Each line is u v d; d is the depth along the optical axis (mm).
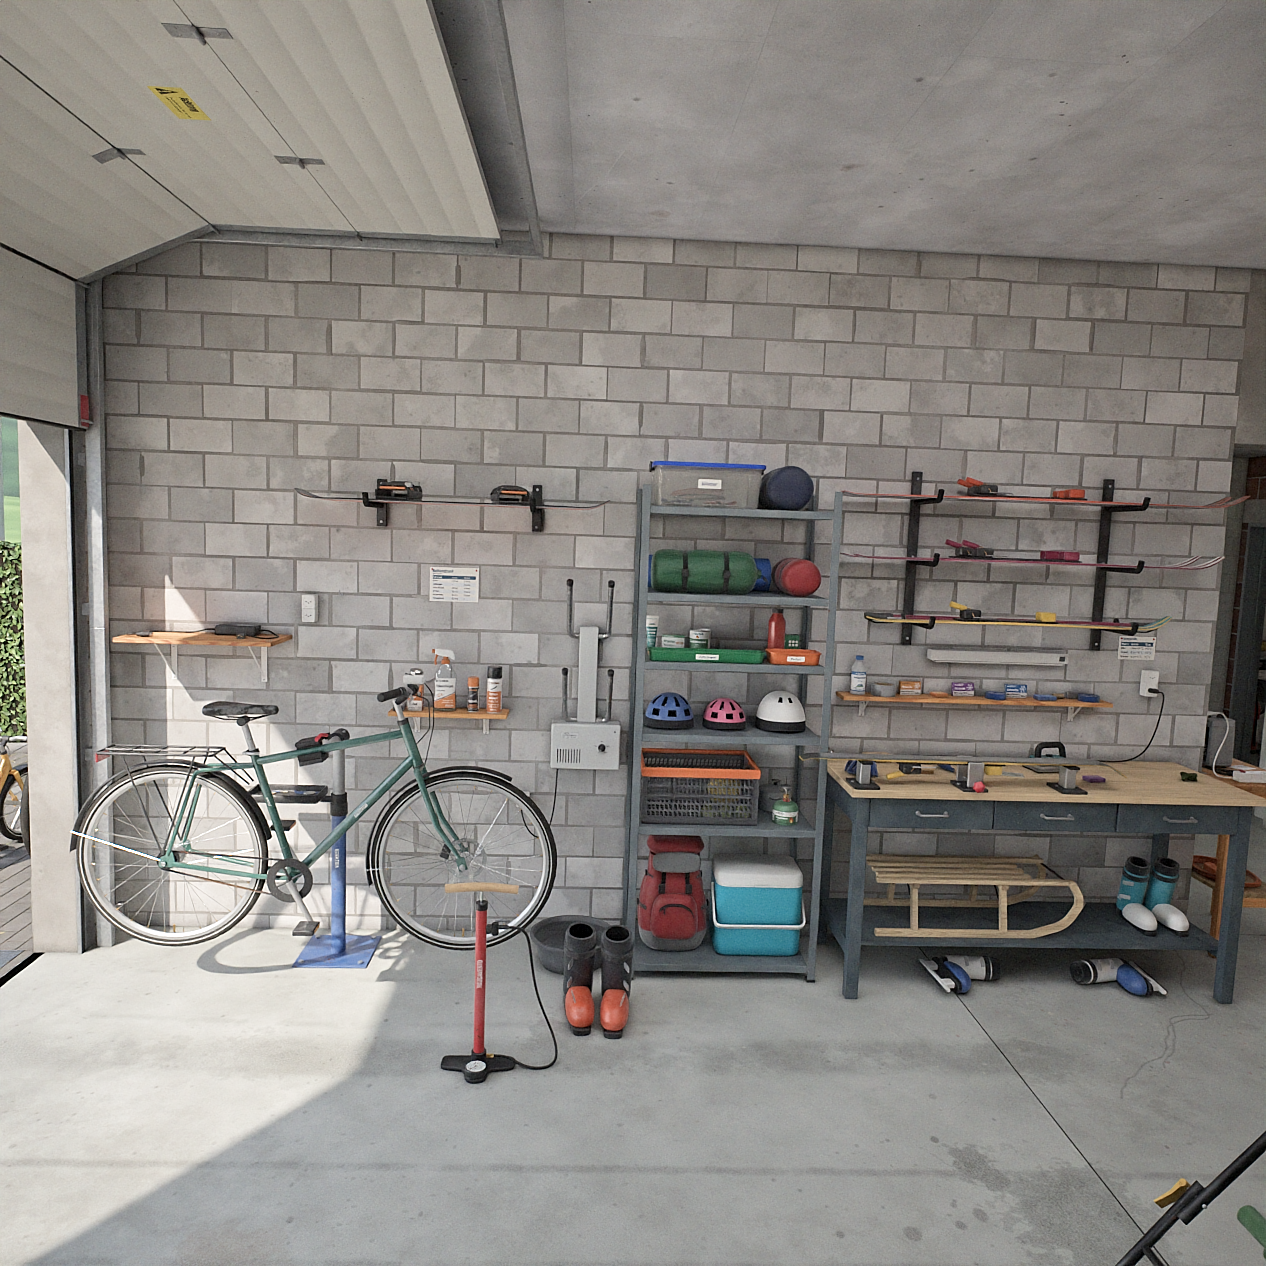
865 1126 2953
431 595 4105
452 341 3998
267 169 3039
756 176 3267
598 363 4036
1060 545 4211
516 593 4122
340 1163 2696
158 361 3952
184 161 2996
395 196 3248
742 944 3941
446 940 3607
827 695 3770
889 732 4266
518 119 2528
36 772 3839
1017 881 3870
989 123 2790
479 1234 2445
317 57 2290
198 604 4065
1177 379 4157
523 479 4072
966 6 2185
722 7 2226
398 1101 2994
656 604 4156
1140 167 3072
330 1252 2367
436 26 2161
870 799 3687
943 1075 3251
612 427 4066
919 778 3853
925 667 4241
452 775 3538
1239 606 7344
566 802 4231
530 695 4172
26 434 3700
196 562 4045
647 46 2418
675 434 4082
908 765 3689
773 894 3925
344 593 4089
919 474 4128
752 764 3942
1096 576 4222
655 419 4071
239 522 4037
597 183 3388
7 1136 2760
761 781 4261
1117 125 2772
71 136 2763
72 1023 3381
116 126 2743
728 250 4011
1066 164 3069
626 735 4210
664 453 4088
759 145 3007
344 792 3941
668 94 2679
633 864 3806
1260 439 4202
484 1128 2876
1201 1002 3844
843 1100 3085
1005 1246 2470
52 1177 2598
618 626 4158
